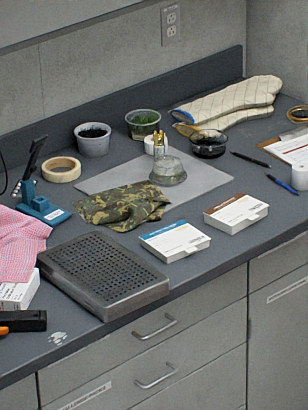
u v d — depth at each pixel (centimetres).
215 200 301.9
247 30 361.8
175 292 270.0
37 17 308.7
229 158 320.9
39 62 314.5
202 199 302.5
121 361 273.6
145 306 264.9
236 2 355.2
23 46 308.8
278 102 349.7
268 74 361.6
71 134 328.7
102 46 326.9
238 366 304.6
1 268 269.8
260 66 363.1
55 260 272.7
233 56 360.2
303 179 303.0
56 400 264.0
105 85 332.9
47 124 321.7
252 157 321.0
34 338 254.1
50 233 290.6
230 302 292.4
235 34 360.0
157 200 299.2
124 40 331.4
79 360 264.0
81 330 256.1
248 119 339.8
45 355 249.6
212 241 285.2
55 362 259.1
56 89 321.8
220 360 298.5
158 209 297.6
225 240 285.5
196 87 354.5
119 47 331.1
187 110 334.0
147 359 279.5
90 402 271.7
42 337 254.4
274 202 300.1
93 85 330.0
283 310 308.5
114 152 325.9
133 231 290.2
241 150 324.6
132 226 290.1
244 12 359.0
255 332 303.9
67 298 266.6
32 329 255.8
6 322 254.6
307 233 302.9
